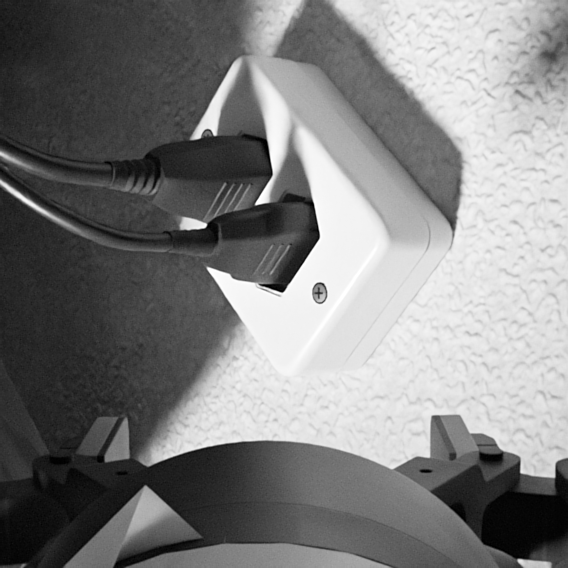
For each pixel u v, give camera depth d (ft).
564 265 1.175
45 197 1.120
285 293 1.291
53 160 1.174
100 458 0.856
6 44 1.883
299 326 1.277
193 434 1.572
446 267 1.278
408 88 1.310
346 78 1.374
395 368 1.329
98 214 1.712
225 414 1.527
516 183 1.213
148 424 1.638
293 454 0.543
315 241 1.279
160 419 1.620
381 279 1.238
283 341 1.294
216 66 1.531
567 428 1.174
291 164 1.282
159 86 1.612
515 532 0.813
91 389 1.730
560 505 0.800
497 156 1.229
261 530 0.443
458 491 0.740
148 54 1.628
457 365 1.269
